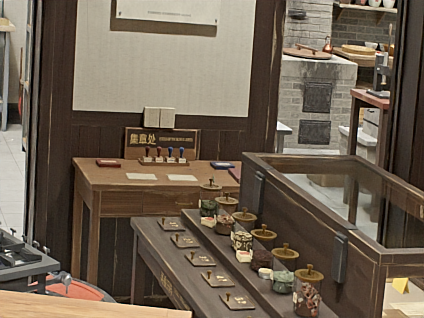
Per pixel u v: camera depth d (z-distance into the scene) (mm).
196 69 5344
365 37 11545
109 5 5125
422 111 5853
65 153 5173
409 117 5906
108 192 4787
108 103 5210
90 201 4801
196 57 5333
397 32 6051
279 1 5427
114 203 4807
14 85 10255
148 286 5458
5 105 9669
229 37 5378
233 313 3009
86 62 5134
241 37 5402
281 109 10283
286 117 10320
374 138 8875
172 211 4914
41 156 5121
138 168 5113
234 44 5395
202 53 5341
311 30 11056
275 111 5527
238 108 5464
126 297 5424
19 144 9255
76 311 2767
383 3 11429
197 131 5405
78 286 4268
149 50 5238
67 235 5253
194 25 5300
